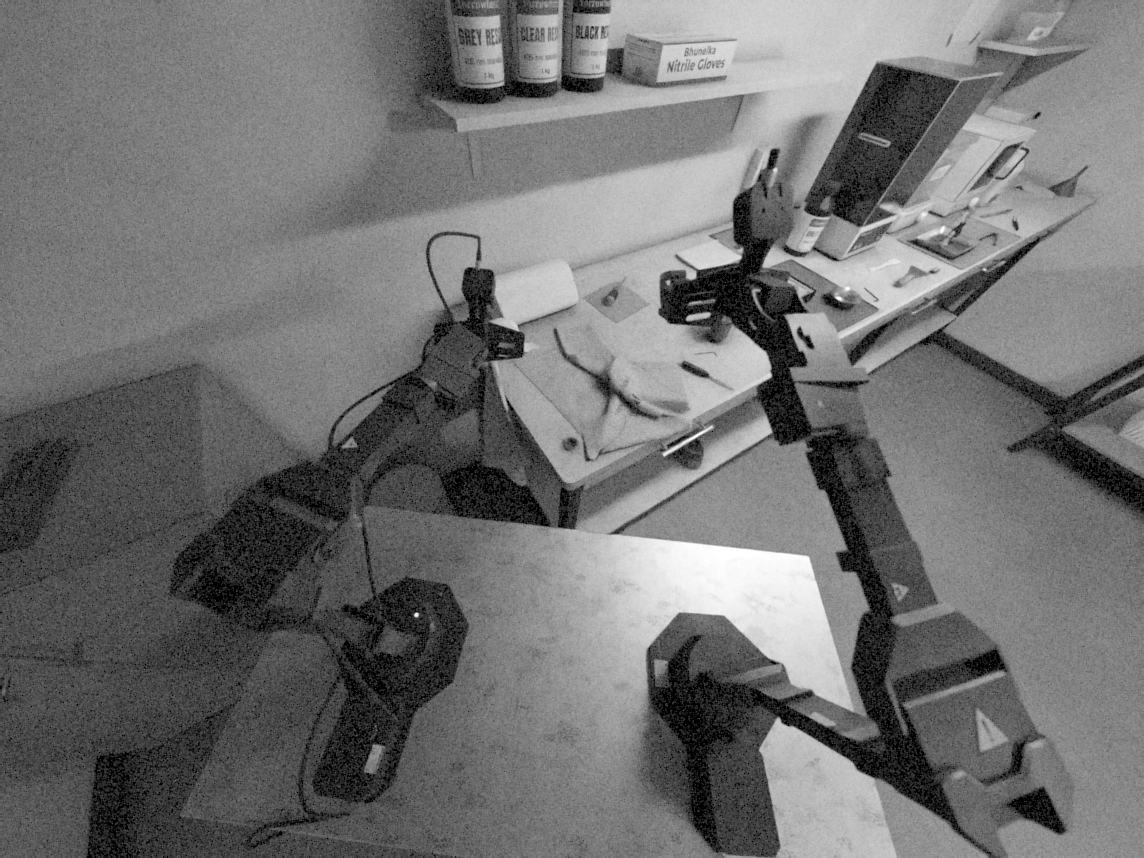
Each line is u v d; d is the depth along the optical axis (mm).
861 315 1080
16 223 547
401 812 514
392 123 694
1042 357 2073
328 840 1020
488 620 662
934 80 1479
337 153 683
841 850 508
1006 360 2199
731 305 393
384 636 475
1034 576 1538
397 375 1110
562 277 979
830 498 303
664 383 882
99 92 507
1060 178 1789
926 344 2428
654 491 1443
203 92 554
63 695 706
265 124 610
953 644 256
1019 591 1499
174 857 991
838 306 1098
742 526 1622
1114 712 1265
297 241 746
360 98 648
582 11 623
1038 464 1885
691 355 949
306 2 546
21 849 835
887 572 272
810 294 1082
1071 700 1281
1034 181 1820
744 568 735
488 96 628
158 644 748
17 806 859
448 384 443
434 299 998
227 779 527
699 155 1126
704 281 392
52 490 611
